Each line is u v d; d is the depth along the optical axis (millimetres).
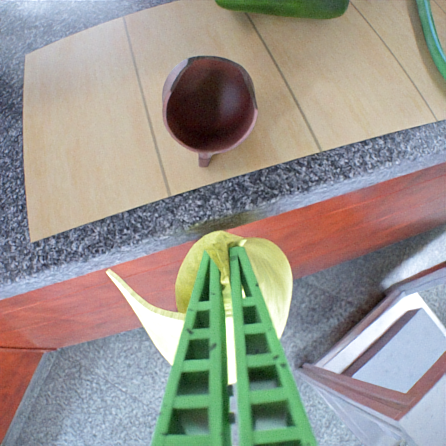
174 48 358
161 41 363
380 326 962
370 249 1061
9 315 511
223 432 54
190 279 149
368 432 867
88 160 320
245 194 302
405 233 1006
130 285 548
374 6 372
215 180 306
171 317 115
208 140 301
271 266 200
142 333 1143
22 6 421
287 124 320
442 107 320
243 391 60
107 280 483
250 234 482
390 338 866
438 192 623
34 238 300
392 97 325
